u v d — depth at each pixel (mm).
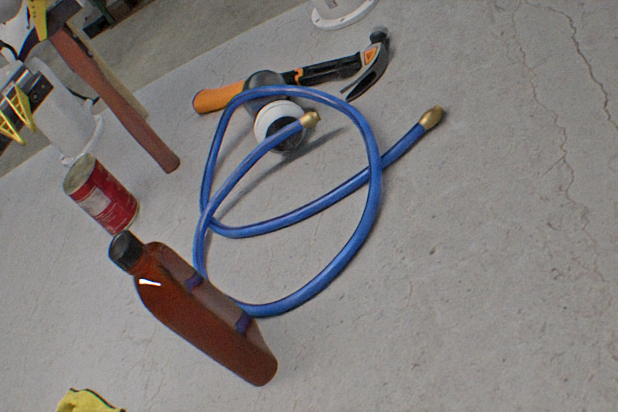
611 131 671
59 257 854
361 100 827
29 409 673
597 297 561
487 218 649
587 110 699
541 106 723
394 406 549
